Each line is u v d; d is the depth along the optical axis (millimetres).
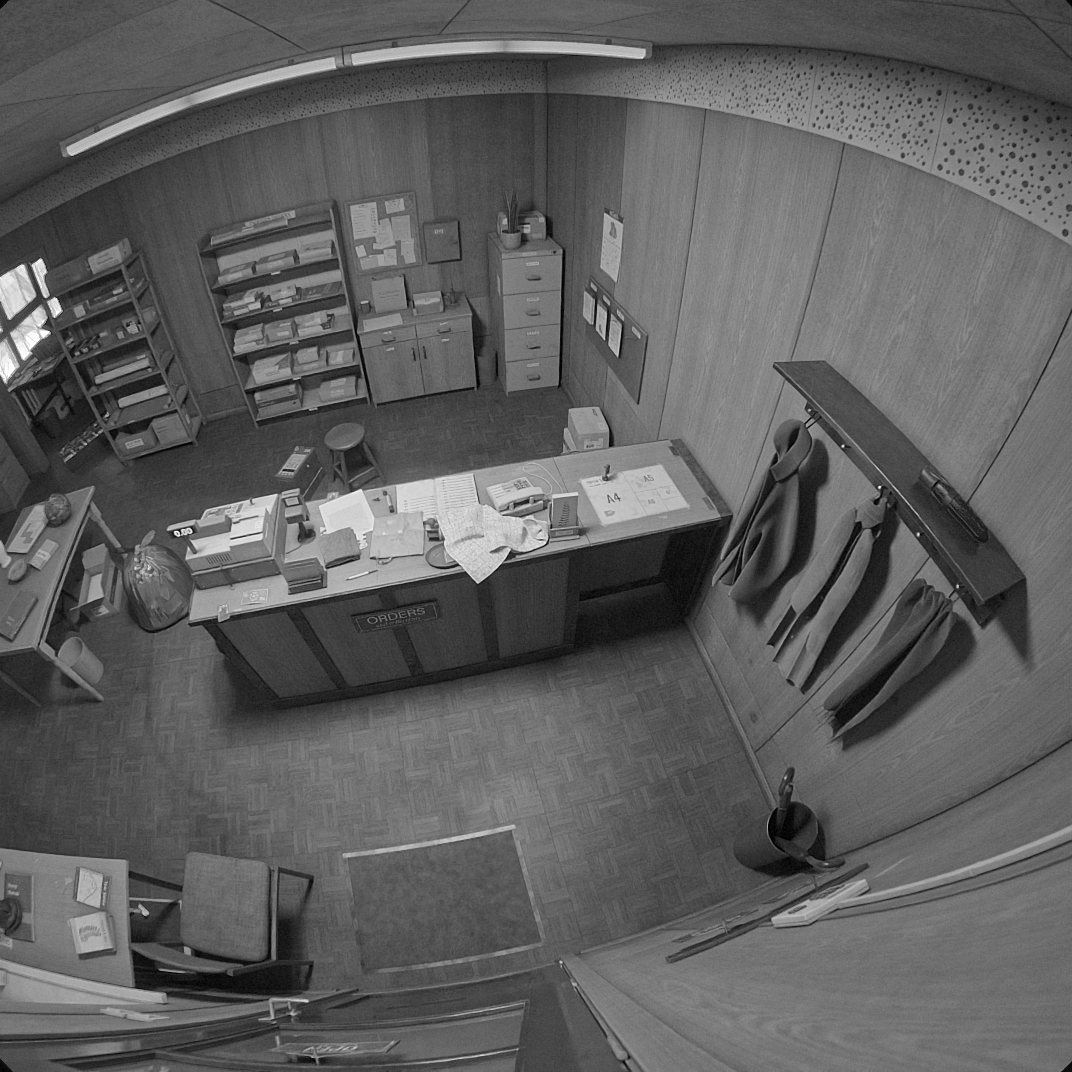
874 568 1429
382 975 1689
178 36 544
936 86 673
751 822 2171
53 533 2412
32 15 188
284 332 3800
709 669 2719
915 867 699
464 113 3131
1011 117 539
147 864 1866
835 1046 224
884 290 1138
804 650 1792
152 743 2338
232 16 548
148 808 2078
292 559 2073
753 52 1185
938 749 1181
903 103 791
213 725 2462
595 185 2839
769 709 2175
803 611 1762
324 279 3828
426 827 2191
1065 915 182
